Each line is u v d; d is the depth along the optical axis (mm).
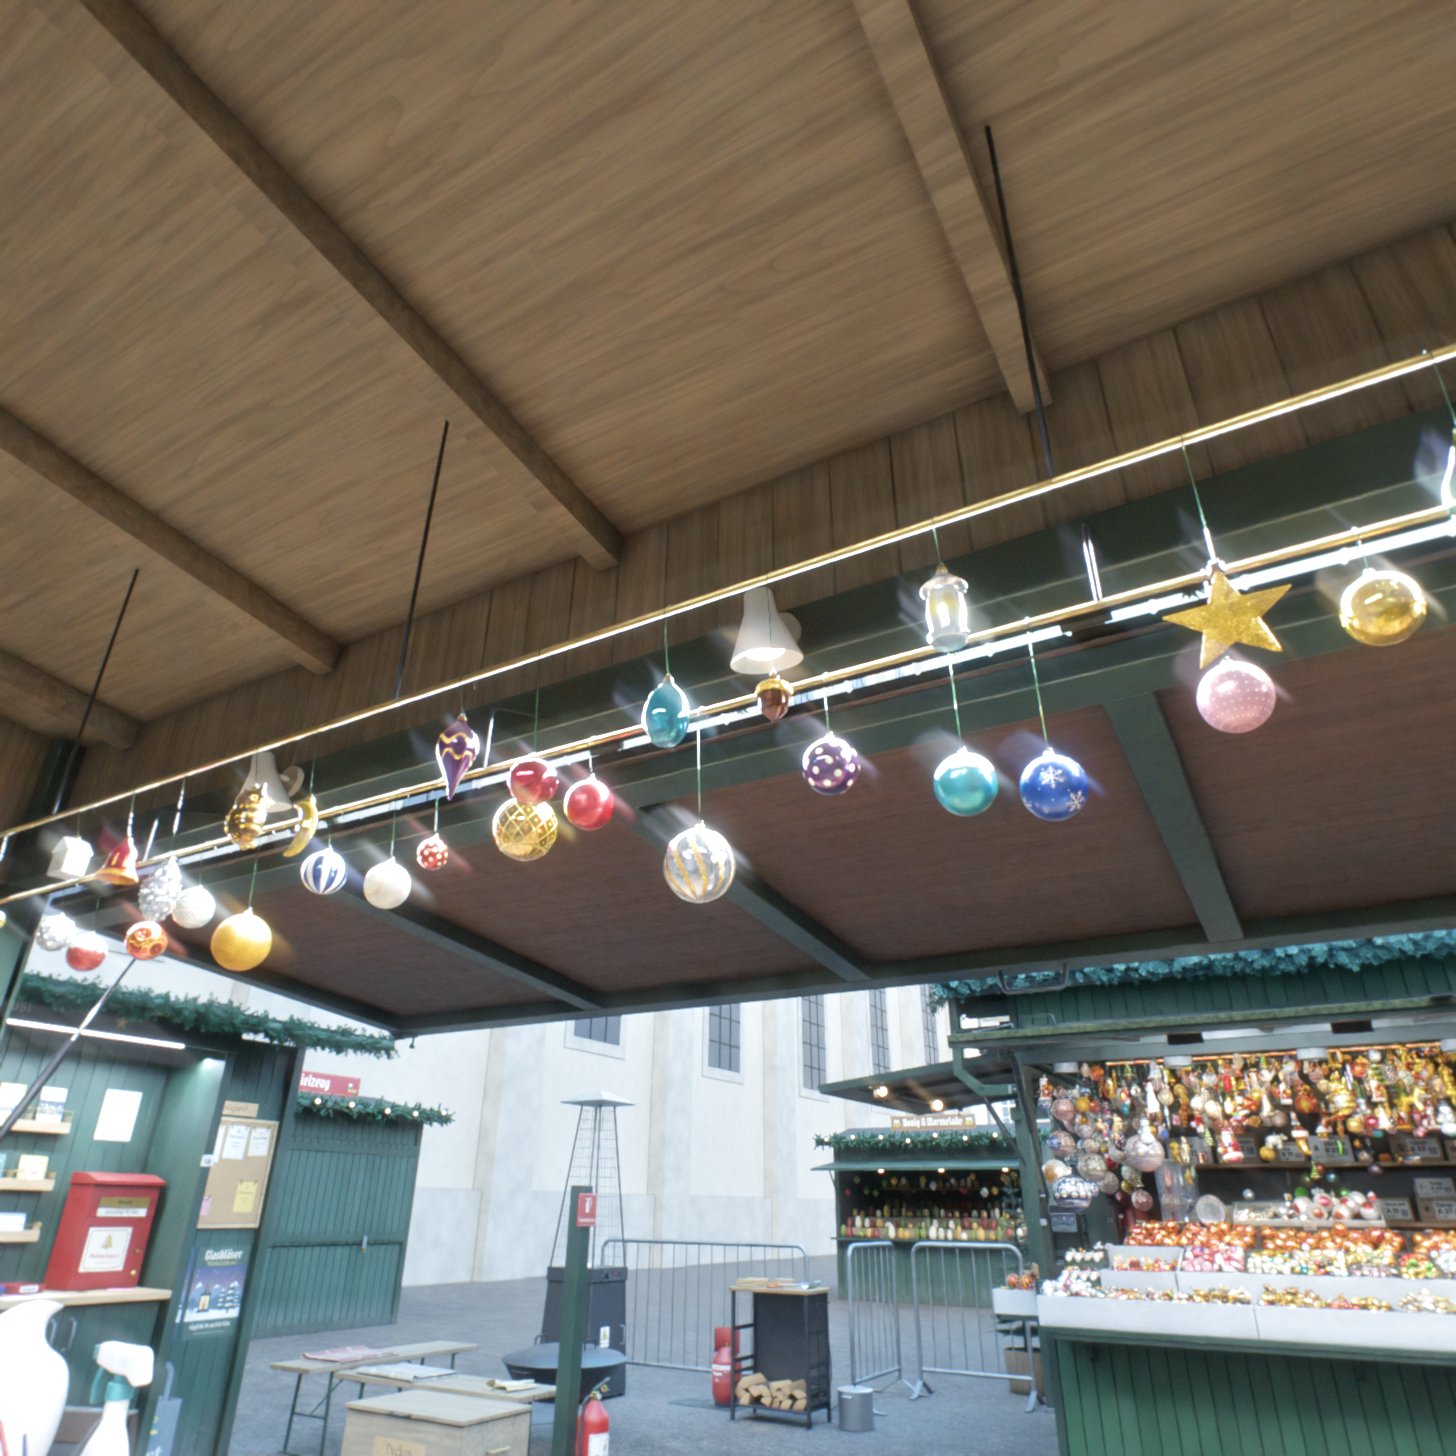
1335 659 1127
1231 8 921
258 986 2532
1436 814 1424
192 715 2140
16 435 1464
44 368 1386
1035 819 1519
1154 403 1177
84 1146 5288
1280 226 1093
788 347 1273
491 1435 4450
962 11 939
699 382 1330
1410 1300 3542
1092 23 939
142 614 1880
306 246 1130
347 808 1401
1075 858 1631
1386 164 1029
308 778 1684
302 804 1179
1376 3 909
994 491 1249
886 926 1961
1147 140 1026
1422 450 923
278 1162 6179
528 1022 2665
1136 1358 4056
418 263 1207
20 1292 4652
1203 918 1727
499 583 1726
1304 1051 4243
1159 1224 4608
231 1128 6002
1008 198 1089
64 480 1513
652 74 1005
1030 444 1249
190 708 2158
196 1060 5654
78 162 1126
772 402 1350
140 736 2232
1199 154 1034
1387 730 1245
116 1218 5086
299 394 1395
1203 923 1747
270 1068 6328
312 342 1318
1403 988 4083
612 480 1496
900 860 1683
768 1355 7074
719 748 1367
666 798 1458
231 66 1026
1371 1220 4325
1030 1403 7168
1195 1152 6120
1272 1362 3825
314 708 1889
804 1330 7013
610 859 1760
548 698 1439
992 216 1107
